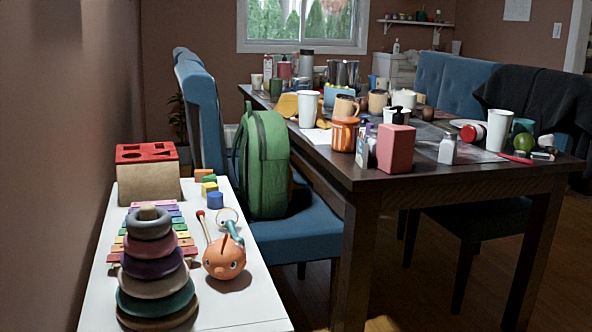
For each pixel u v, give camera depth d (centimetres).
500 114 138.1
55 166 62.0
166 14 342.5
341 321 133.0
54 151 61.9
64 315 59.9
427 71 298.5
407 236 205.4
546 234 145.8
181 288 64.4
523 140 138.9
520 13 332.2
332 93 210.8
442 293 189.7
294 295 186.7
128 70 204.1
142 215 60.6
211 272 72.6
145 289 59.7
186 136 350.9
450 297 186.6
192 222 96.5
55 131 63.1
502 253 225.1
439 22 400.8
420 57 311.0
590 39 473.6
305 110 163.5
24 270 45.0
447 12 411.7
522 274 153.8
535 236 147.5
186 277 64.1
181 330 61.8
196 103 120.3
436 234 246.2
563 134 164.8
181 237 83.8
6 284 39.3
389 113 134.5
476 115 230.2
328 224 149.6
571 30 285.1
